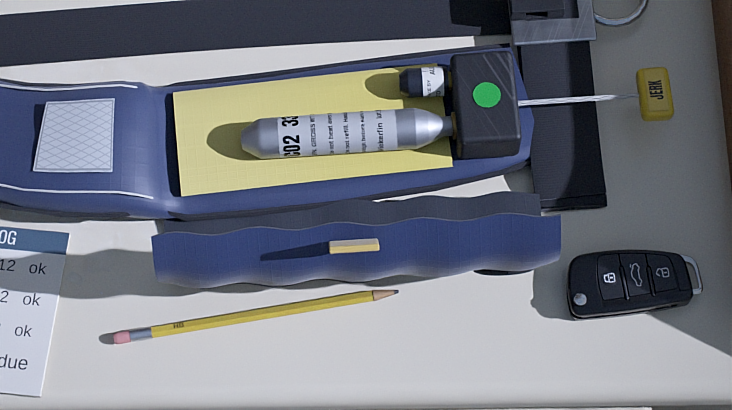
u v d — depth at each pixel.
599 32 1.239
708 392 1.141
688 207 1.186
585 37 1.219
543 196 1.184
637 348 1.149
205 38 1.244
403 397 1.147
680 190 1.191
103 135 1.173
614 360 1.147
